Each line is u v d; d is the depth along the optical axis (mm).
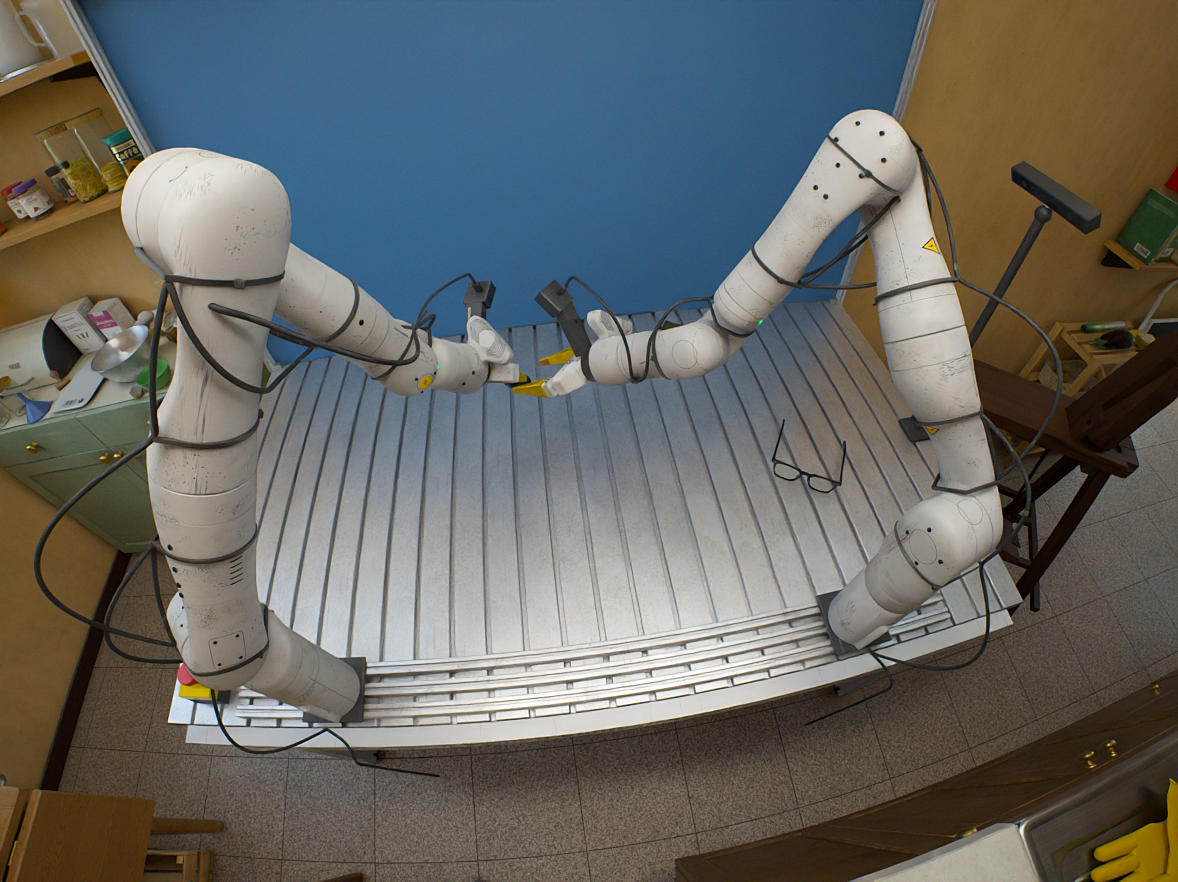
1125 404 902
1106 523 1661
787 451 954
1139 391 870
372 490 930
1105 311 1511
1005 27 755
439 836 1179
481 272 1078
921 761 1226
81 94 796
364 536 867
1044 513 1720
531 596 793
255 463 367
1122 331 1351
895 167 396
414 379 556
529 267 1087
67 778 1171
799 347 1143
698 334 609
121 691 1381
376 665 702
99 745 1254
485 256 1047
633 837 1176
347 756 1134
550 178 926
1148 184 1060
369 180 863
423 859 1137
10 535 1194
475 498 913
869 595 597
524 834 1188
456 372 658
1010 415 1091
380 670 697
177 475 305
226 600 380
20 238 850
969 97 886
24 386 1155
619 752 1329
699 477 924
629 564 836
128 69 587
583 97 803
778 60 767
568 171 919
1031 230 584
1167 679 1089
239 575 383
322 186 850
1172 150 966
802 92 817
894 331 458
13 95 742
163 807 1158
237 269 264
